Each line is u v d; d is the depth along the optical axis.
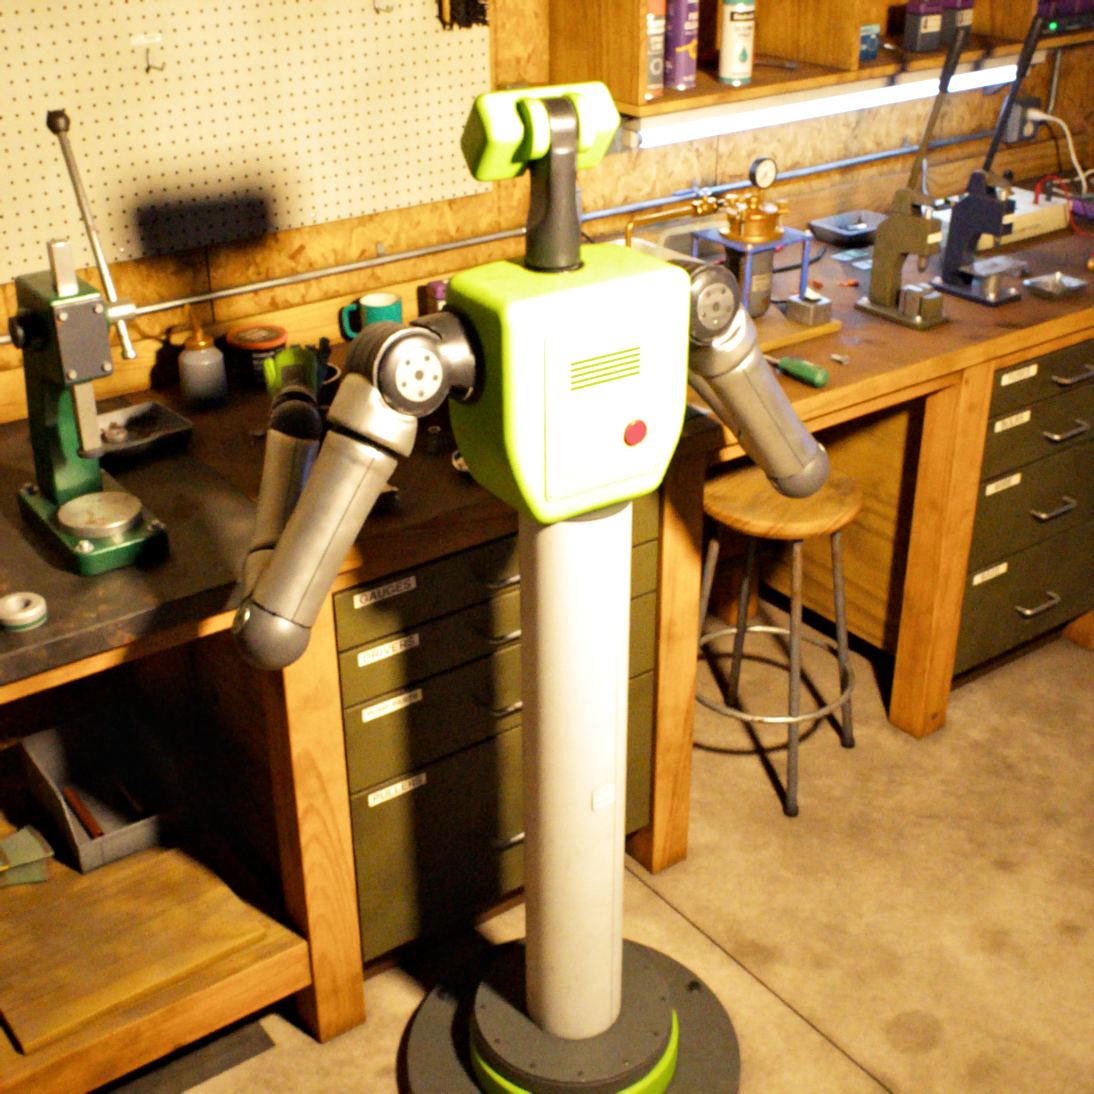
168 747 2.623
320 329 2.805
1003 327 2.873
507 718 2.454
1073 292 3.027
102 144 2.428
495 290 1.764
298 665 2.148
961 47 2.656
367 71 2.659
